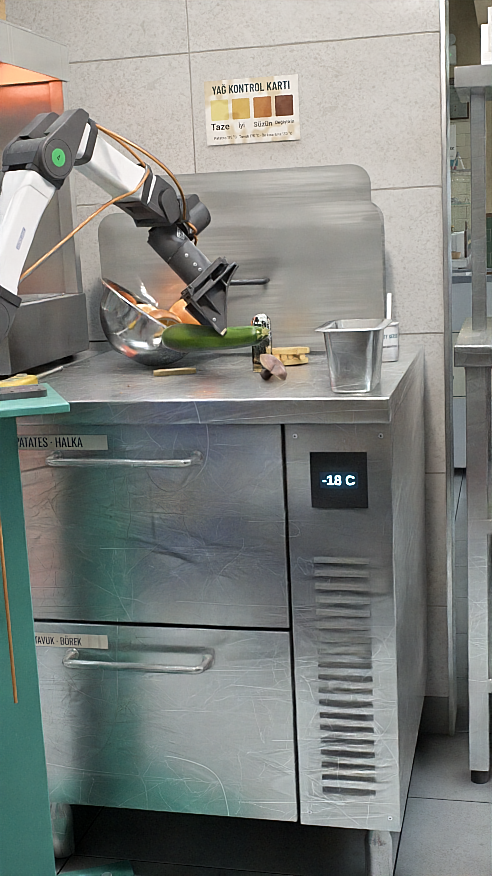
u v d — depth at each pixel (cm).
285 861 202.3
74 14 236.2
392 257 231.0
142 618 185.0
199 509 178.8
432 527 240.3
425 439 236.9
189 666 180.0
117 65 236.3
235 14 228.6
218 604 181.3
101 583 185.4
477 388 210.5
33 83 230.1
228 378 193.8
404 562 189.5
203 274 187.8
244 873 199.1
